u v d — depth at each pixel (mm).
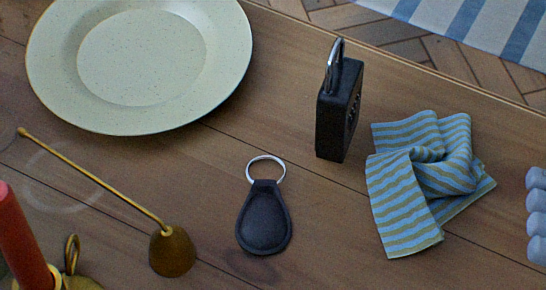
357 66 675
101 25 800
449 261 669
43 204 698
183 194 703
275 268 665
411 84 767
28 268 549
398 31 1804
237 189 705
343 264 667
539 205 530
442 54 1768
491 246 676
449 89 764
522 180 710
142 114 730
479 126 741
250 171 715
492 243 677
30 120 745
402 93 761
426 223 659
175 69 770
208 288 656
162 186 707
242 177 712
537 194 533
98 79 764
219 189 705
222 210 694
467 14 1825
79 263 668
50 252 673
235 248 675
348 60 678
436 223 655
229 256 671
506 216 691
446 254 672
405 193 673
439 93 761
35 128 740
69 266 642
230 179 711
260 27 805
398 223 679
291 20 810
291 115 748
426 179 683
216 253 673
